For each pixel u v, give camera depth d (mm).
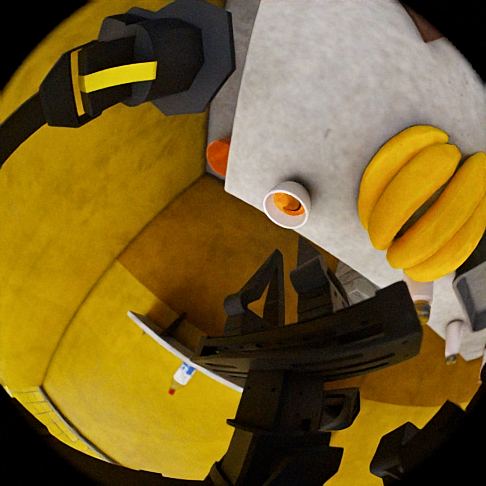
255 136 208
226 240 1266
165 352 830
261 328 117
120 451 301
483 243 72
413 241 106
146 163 873
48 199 394
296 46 94
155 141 828
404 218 111
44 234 426
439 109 56
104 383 602
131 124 611
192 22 85
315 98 134
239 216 1390
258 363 69
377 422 439
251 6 314
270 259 157
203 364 107
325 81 114
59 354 557
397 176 105
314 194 230
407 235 116
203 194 1437
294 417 52
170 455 425
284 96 148
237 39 542
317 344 84
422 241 97
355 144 149
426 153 76
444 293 177
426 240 93
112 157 632
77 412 359
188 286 1057
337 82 108
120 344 776
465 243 65
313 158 191
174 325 841
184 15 74
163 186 1147
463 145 55
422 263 116
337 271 1217
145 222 1173
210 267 1147
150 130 743
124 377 675
